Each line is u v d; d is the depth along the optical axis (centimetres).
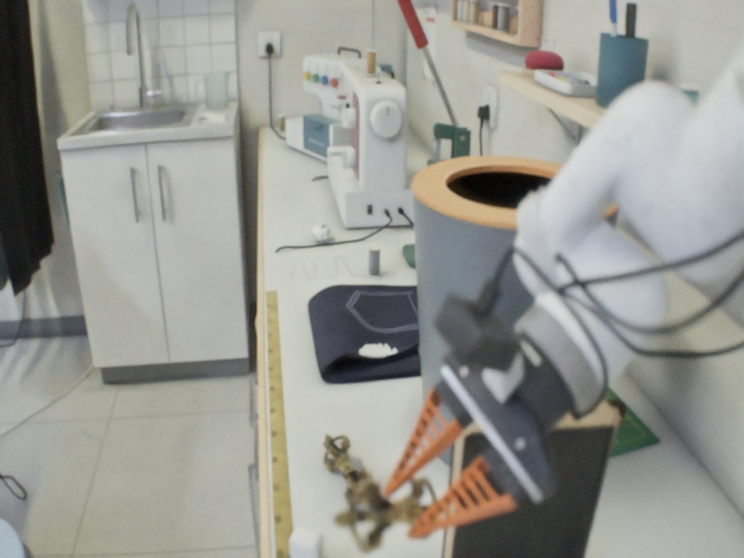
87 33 217.3
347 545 67.2
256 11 226.4
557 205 41.9
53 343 255.1
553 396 41.8
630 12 76.5
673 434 82.6
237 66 232.9
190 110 220.7
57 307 256.1
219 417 215.7
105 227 204.1
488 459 42.6
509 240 61.6
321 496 73.7
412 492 45.8
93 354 220.4
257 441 113.8
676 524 68.0
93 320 215.6
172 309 219.1
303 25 231.2
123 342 220.7
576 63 107.2
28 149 205.9
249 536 169.4
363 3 231.6
